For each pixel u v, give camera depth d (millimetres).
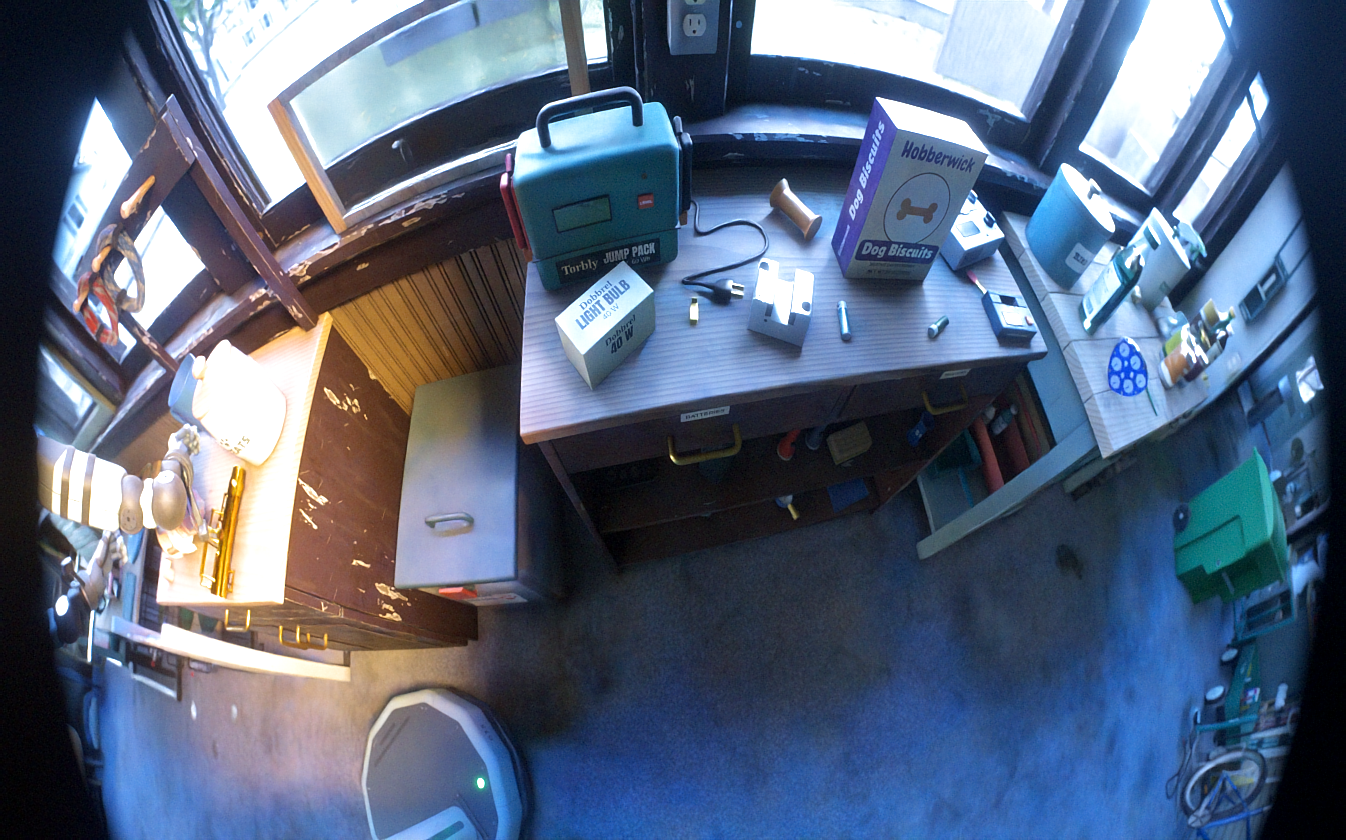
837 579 1245
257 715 944
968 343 538
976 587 1223
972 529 977
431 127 464
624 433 541
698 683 1138
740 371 504
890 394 596
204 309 491
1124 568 1210
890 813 980
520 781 930
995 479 1174
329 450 592
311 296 594
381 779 774
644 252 526
